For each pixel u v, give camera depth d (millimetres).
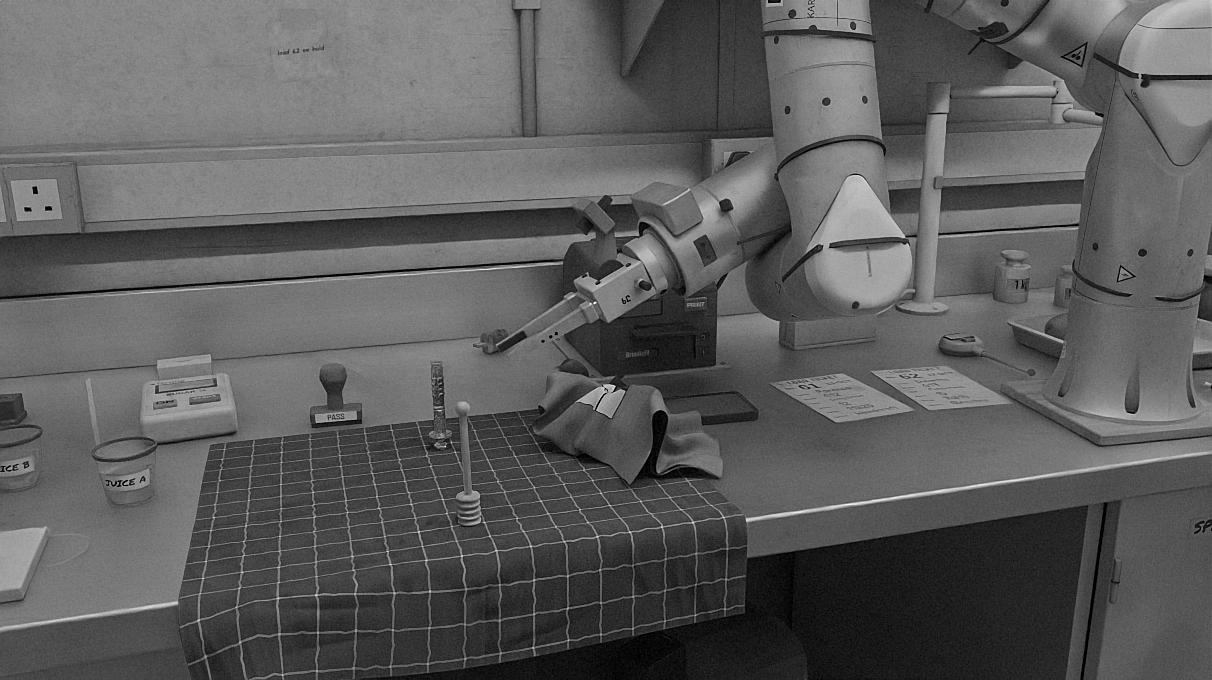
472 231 1455
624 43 1430
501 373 1299
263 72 1323
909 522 938
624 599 859
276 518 894
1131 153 1016
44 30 1241
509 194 1419
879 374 1273
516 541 844
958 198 1669
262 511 911
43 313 1294
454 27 1375
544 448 1048
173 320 1340
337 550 836
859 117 964
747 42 1498
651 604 868
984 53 1613
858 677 1564
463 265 1464
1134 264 1038
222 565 814
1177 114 979
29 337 1296
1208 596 1113
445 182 1390
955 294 1678
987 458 1012
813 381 1249
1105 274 1060
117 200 1280
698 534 872
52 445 1074
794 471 986
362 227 1410
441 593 803
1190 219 1018
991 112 1645
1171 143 993
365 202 1367
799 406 1166
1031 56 1085
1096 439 1041
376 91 1369
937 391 1207
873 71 984
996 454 1022
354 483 968
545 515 895
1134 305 1048
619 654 1098
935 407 1153
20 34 1235
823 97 961
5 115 1253
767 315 1135
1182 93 973
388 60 1363
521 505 916
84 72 1265
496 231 1465
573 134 1460
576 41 1427
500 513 900
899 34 1563
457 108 1404
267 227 1374
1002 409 1148
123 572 807
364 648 778
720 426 1107
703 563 876
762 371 1294
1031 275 1711
